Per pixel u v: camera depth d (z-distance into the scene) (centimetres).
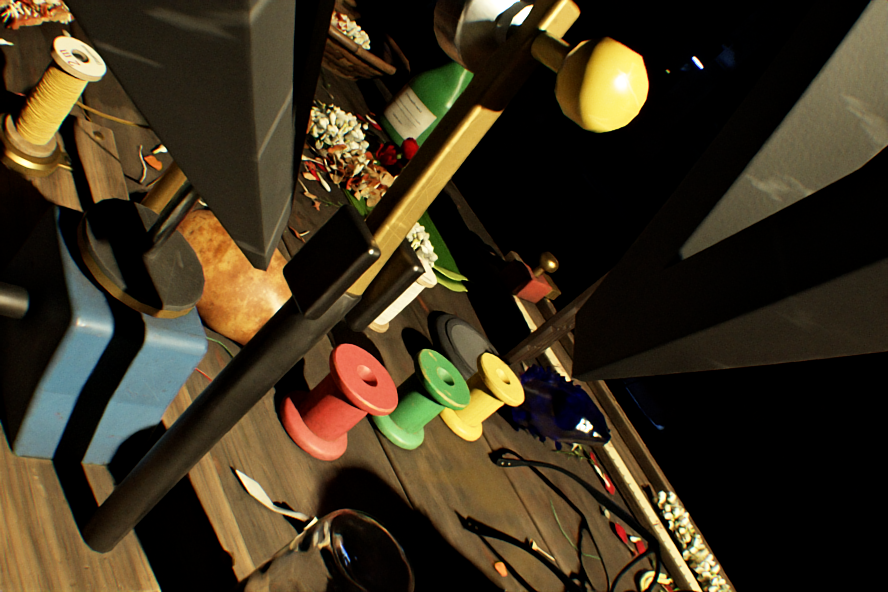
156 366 26.6
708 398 301.8
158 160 51.2
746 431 289.3
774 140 7.0
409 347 61.0
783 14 438.1
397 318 63.0
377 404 40.8
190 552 28.5
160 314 25.3
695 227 7.7
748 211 7.5
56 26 51.9
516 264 85.4
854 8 6.1
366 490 43.7
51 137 36.8
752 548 301.8
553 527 57.7
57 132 40.3
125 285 24.1
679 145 488.1
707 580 69.1
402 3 285.4
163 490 23.3
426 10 961.4
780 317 6.2
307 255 19.5
